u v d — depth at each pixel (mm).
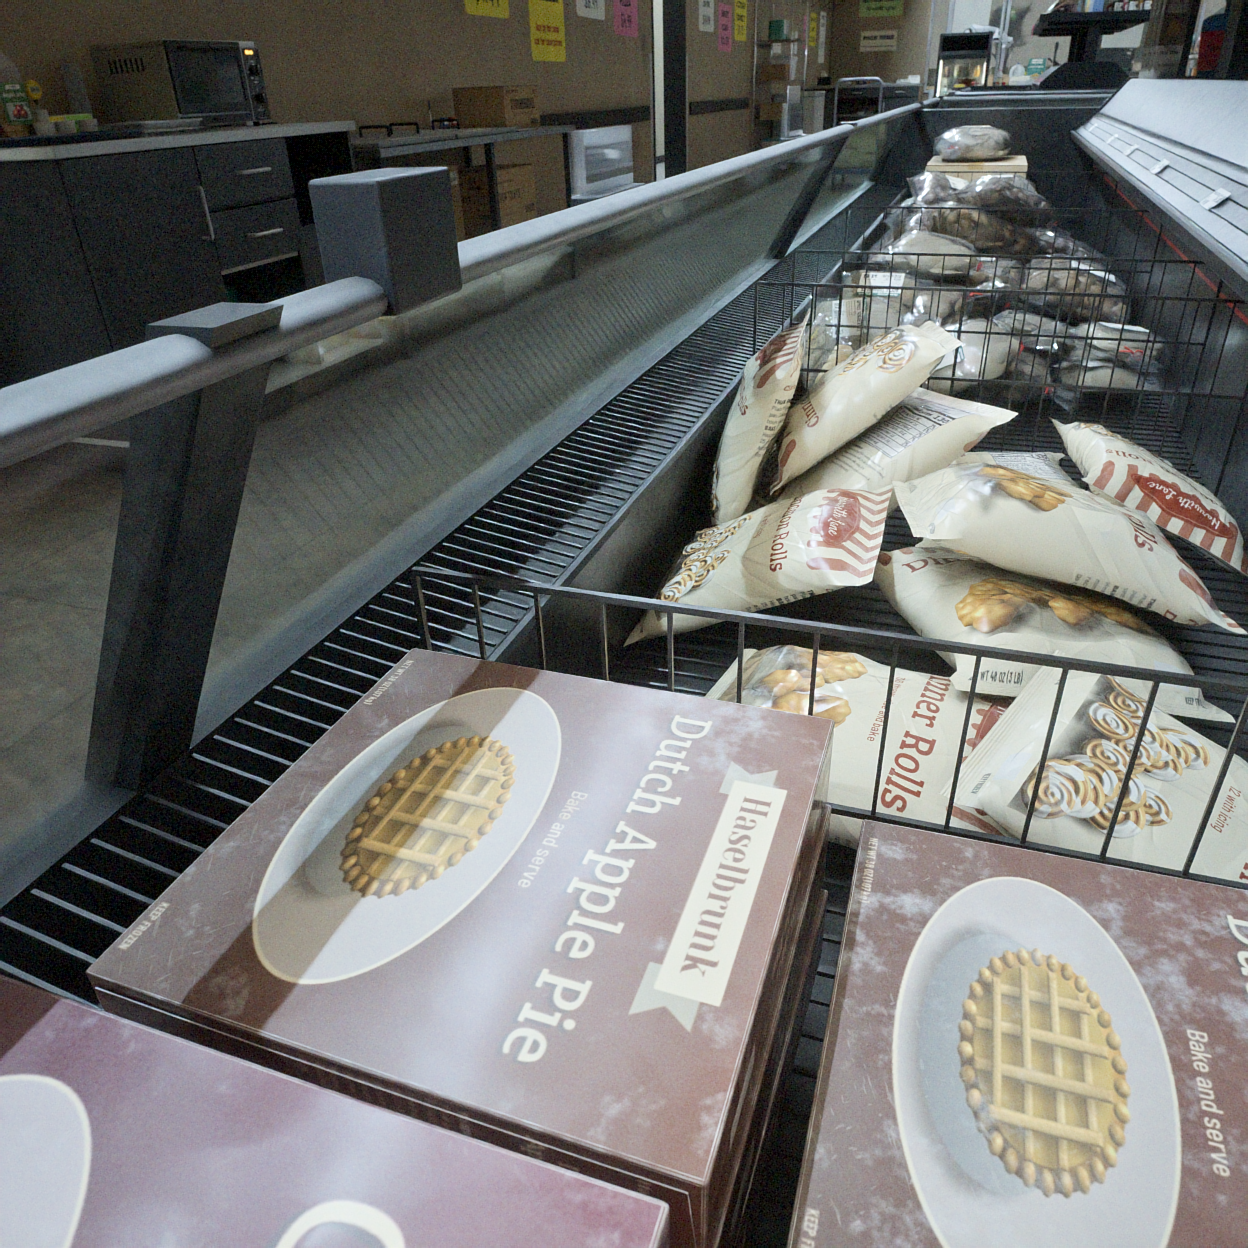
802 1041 587
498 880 379
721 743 454
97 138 2436
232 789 619
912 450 1037
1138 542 779
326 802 425
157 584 445
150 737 517
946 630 802
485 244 566
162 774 558
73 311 2527
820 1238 309
